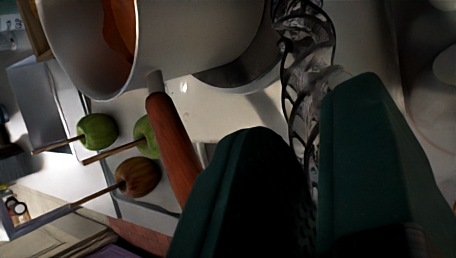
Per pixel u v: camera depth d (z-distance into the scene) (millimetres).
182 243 73
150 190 650
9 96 1202
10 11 769
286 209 91
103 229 3368
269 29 313
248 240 74
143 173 633
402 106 308
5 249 3420
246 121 387
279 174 95
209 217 74
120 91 258
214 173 85
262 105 365
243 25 295
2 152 1262
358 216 51
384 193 51
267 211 84
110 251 3091
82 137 701
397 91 301
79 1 332
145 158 660
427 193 62
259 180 86
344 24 282
